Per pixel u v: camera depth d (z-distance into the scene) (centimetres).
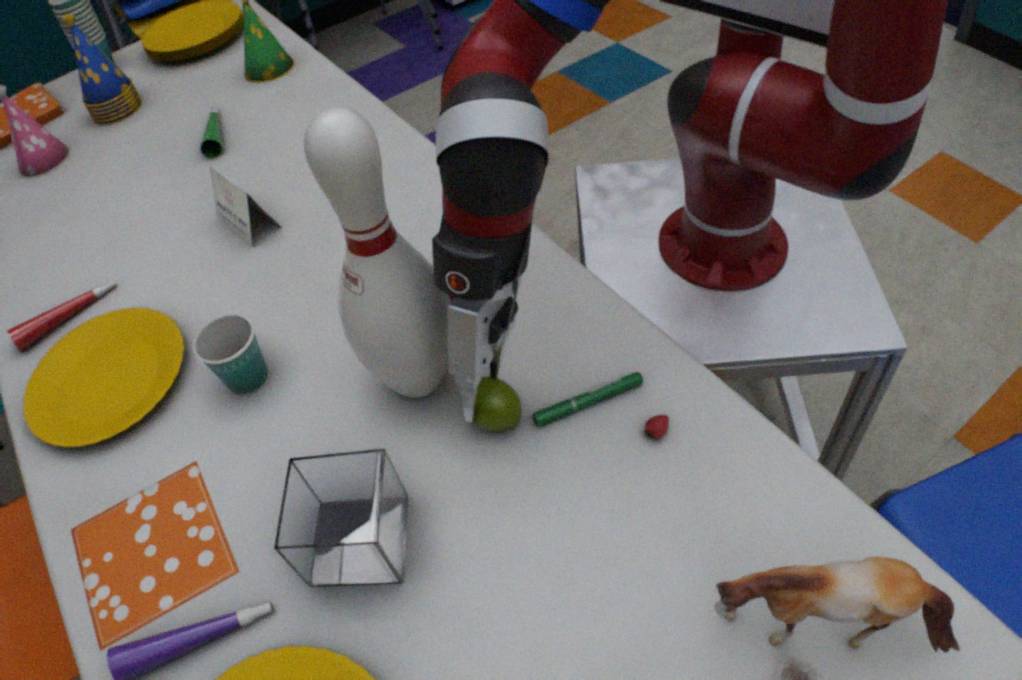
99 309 103.6
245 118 132.7
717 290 112.0
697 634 66.5
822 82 78.7
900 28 59.2
